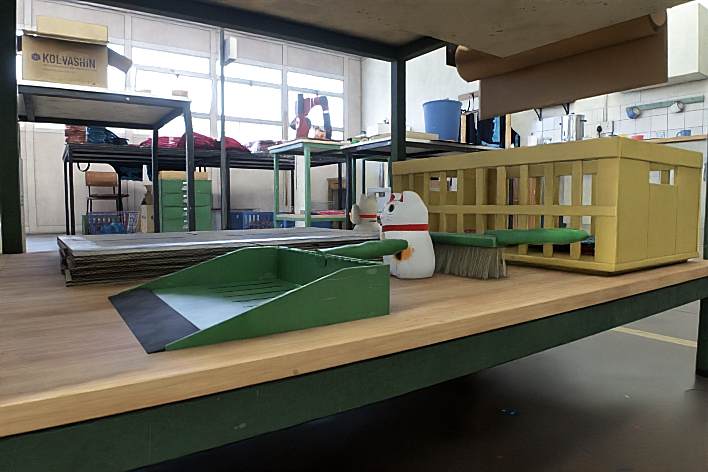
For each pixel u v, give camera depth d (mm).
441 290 562
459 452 614
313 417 342
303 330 383
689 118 4111
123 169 5612
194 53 6700
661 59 1089
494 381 865
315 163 5933
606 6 884
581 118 4752
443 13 936
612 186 640
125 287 584
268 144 5058
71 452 253
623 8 890
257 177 7378
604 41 1135
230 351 327
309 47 7735
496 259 645
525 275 677
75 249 624
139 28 6268
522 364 956
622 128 4628
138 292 521
